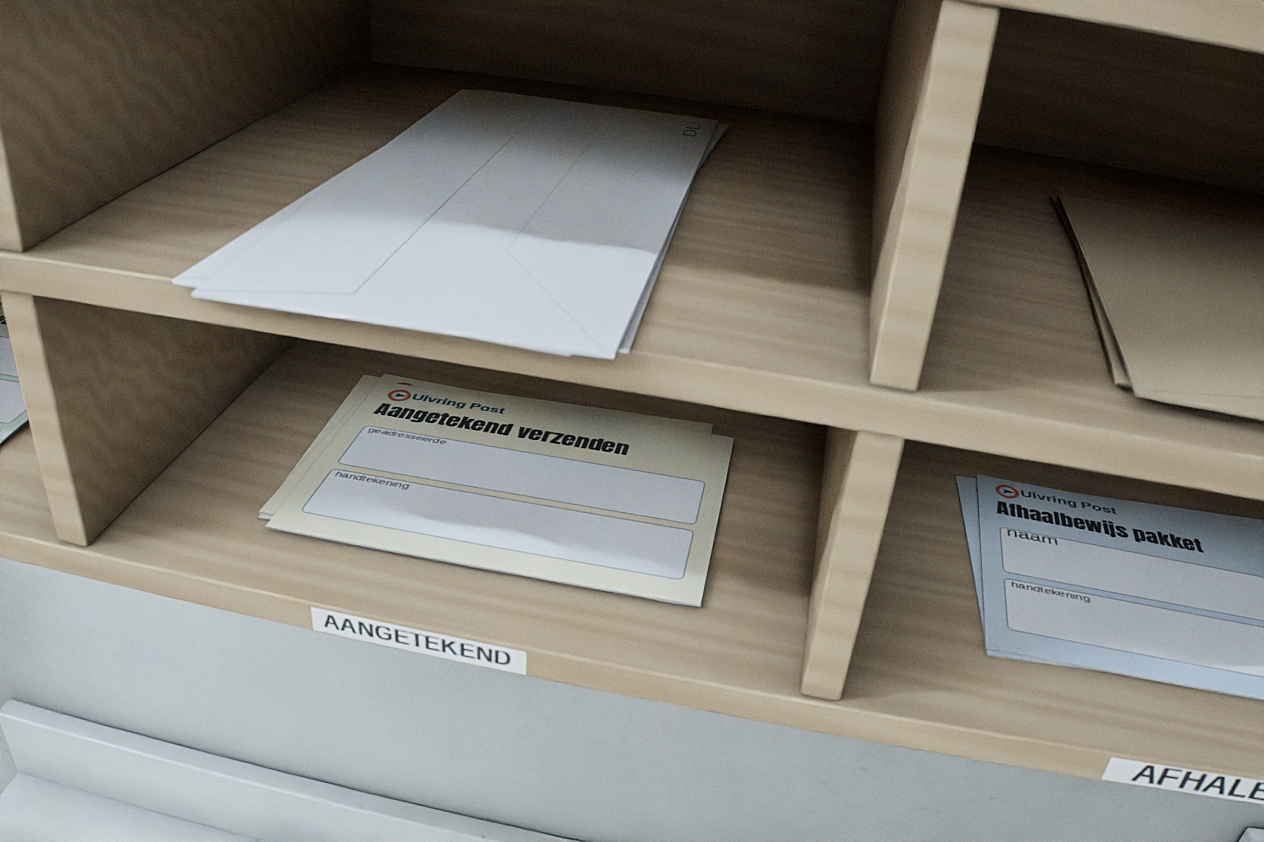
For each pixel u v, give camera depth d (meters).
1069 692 0.329
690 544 0.374
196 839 0.812
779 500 0.406
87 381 0.331
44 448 0.326
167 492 0.376
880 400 0.264
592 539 0.372
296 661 0.732
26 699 0.821
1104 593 0.371
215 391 0.414
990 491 0.420
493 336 0.262
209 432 0.410
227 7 0.370
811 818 0.718
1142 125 0.453
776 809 0.720
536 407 0.443
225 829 0.820
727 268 0.319
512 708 0.715
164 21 0.335
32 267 0.290
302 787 0.784
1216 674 0.338
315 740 0.771
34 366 0.310
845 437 0.318
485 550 0.361
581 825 0.764
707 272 0.316
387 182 0.348
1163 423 0.263
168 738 0.807
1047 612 0.359
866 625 0.349
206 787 0.796
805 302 0.304
